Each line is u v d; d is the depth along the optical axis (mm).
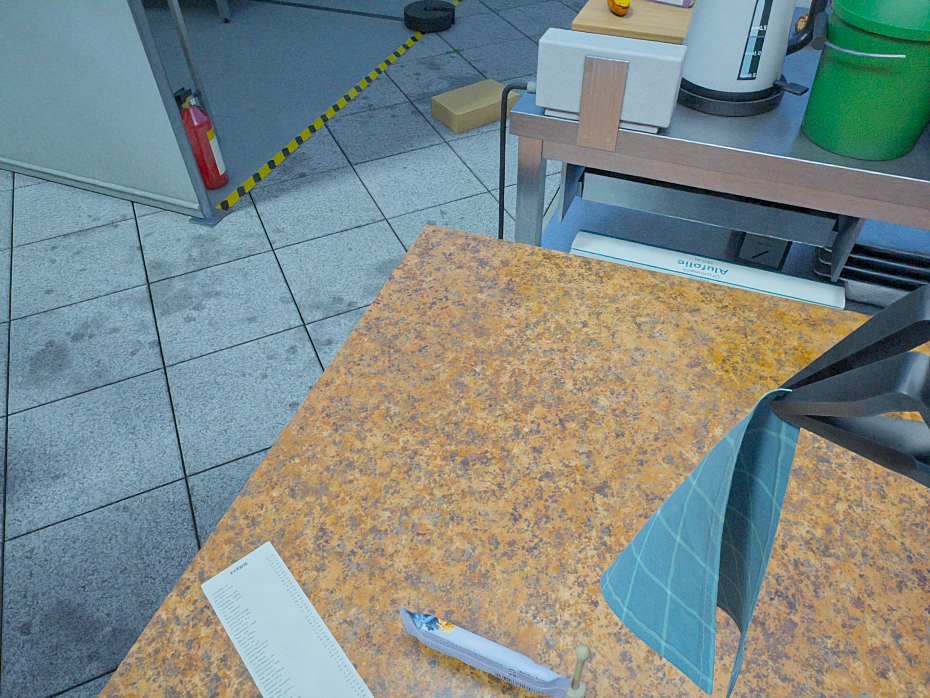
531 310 965
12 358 1918
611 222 1442
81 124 2262
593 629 648
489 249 1065
